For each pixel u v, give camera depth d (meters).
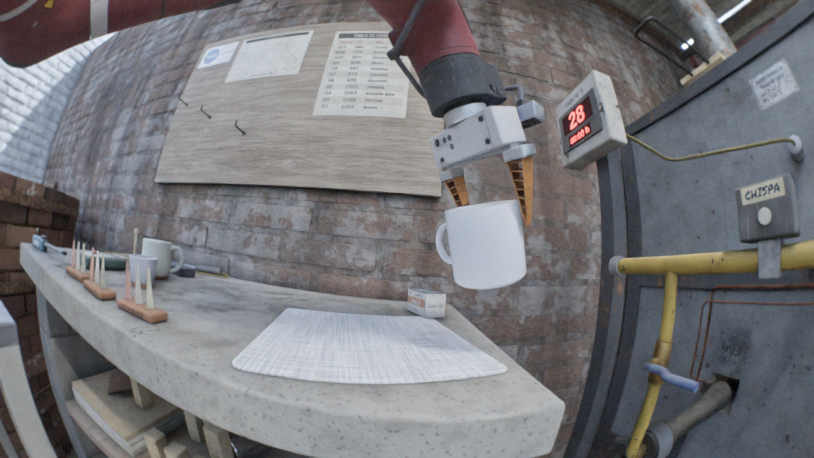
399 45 0.236
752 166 0.210
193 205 0.735
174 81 0.818
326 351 0.266
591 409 0.345
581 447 0.330
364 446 0.151
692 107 0.374
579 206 0.765
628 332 0.597
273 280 0.709
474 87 0.251
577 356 0.692
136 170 0.750
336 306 0.541
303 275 0.714
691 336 0.354
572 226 0.756
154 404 0.356
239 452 0.359
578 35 0.898
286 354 0.236
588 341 0.699
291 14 0.864
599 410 0.343
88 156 0.755
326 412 0.155
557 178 0.776
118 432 0.194
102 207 0.720
